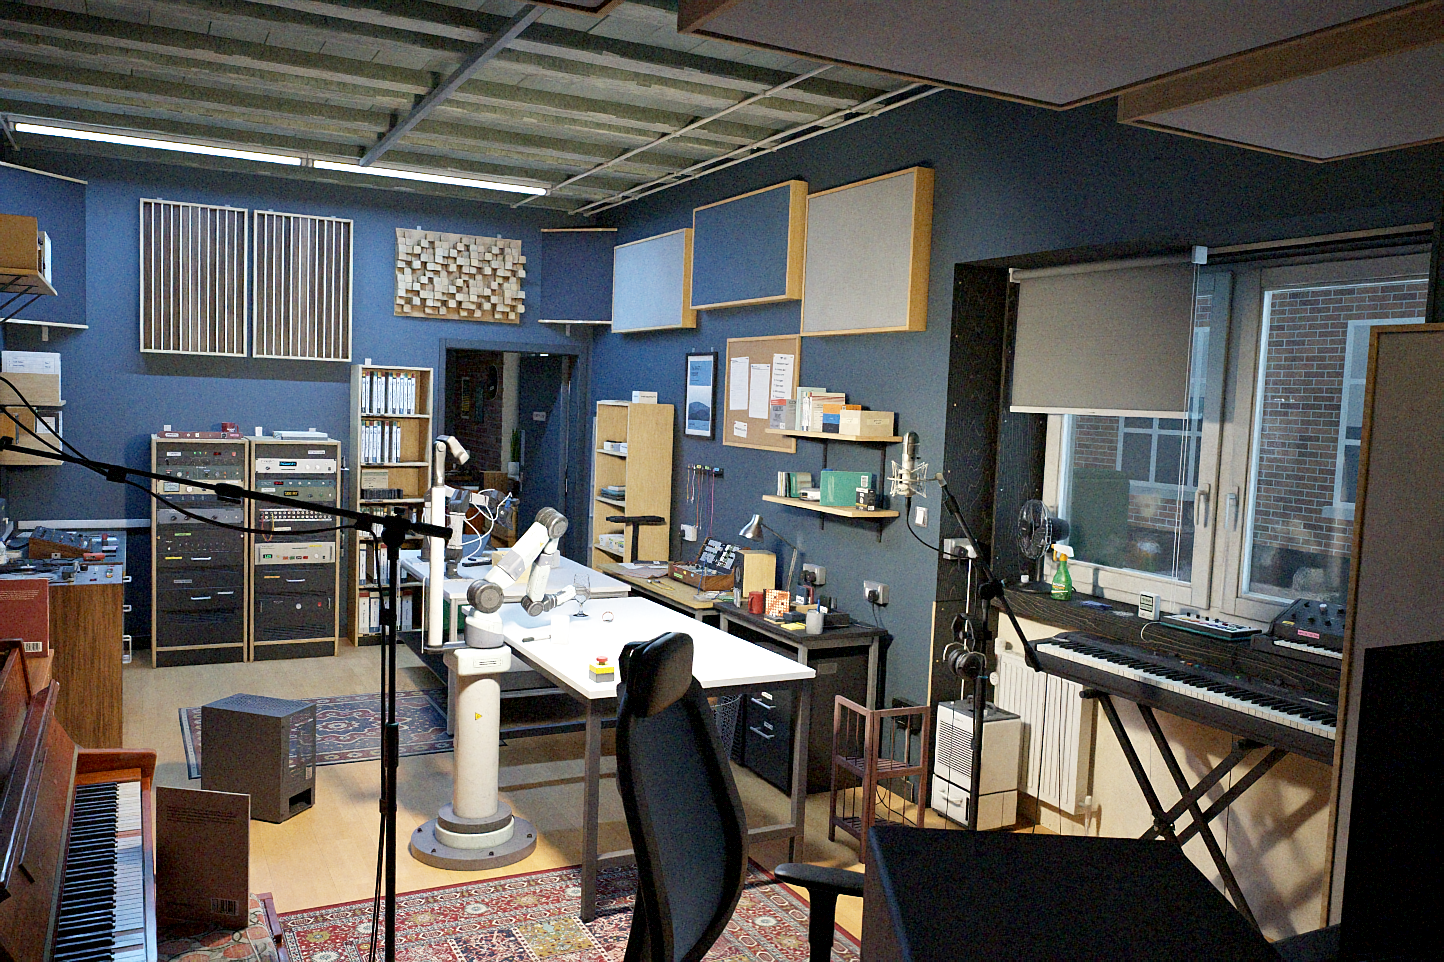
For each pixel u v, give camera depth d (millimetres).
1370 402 2888
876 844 801
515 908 3870
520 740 5748
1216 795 4074
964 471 4927
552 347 8424
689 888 2338
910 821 4827
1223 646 3895
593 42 4465
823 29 1805
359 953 3521
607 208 8063
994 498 4959
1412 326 2793
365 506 7754
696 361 6973
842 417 5132
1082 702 4525
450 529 2736
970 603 5008
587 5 1741
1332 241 3678
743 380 6441
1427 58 1837
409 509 7854
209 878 2595
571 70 4773
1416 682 957
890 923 692
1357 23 1677
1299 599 3880
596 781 3753
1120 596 4673
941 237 4885
